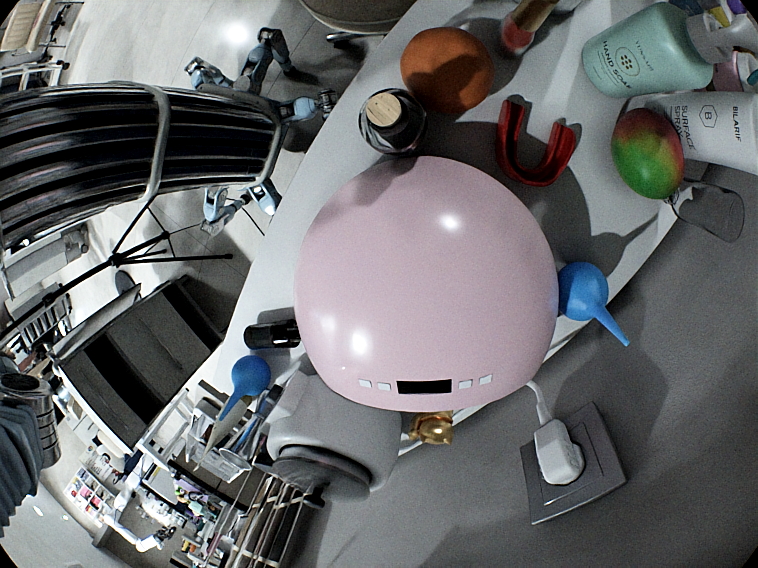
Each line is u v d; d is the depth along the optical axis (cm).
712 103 5.1
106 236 127.9
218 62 75.5
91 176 24.9
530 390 27.2
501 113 16.3
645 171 10.7
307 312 18.7
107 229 124.9
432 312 14.7
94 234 130.0
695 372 10.3
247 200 99.1
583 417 17.0
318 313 17.7
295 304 20.6
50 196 17.7
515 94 15.9
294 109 62.4
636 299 19.8
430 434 24.7
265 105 59.8
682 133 9.4
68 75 67.7
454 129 18.2
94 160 23.3
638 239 18.5
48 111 11.0
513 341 15.5
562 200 18.9
